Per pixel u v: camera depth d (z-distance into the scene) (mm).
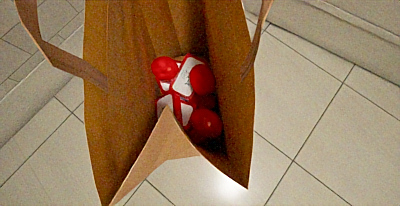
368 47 524
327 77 599
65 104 573
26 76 469
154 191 517
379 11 430
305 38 616
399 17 419
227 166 231
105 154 153
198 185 521
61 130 555
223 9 218
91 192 516
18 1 95
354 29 499
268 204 510
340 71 604
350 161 538
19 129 550
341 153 543
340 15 482
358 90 588
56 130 555
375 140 552
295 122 564
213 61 397
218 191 518
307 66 607
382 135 556
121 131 200
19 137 549
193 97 472
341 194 517
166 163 534
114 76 204
